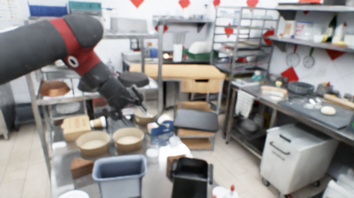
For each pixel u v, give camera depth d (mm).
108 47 3518
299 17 2510
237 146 2884
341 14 2130
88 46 530
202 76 2349
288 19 2556
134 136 1358
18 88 3176
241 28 2489
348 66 2138
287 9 2330
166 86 3585
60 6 2752
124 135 1348
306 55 2497
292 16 2567
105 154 1199
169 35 3903
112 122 1534
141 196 942
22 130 3016
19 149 2623
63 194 934
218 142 2953
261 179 2329
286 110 1974
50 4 2976
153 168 1111
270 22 2869
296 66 2622
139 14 3541
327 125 1683
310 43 2123
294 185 1972
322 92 2271
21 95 3226
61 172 1055
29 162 2417
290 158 1852
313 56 2428
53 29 455
